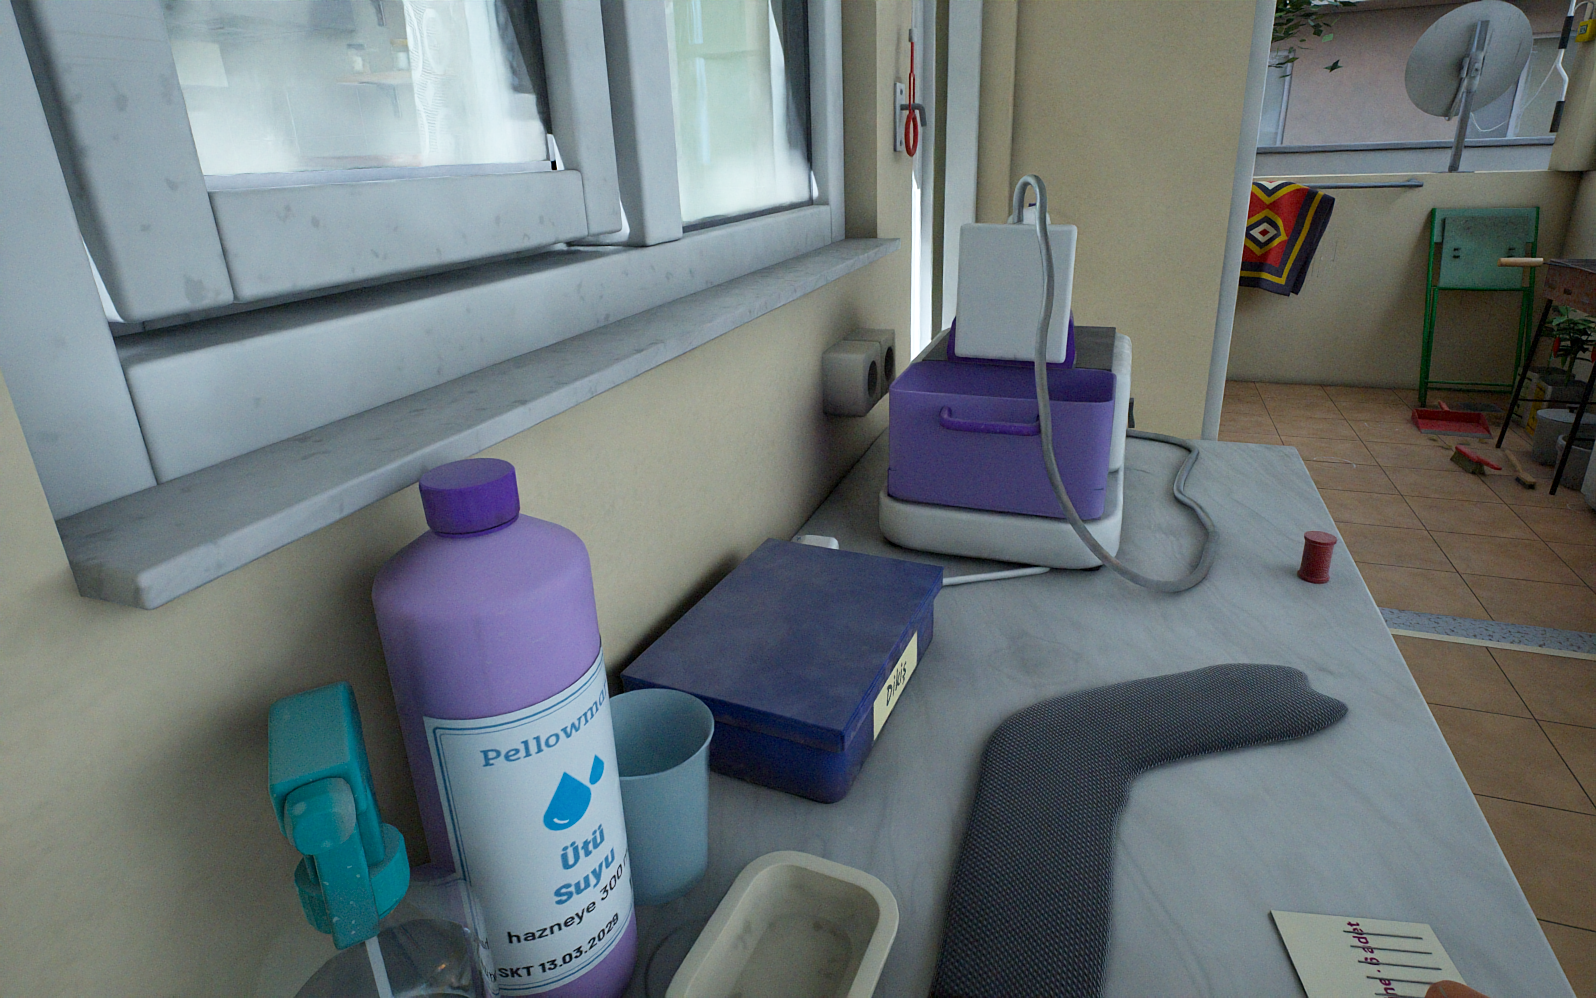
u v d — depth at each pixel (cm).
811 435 87.8
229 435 33.9
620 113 60.1
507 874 33.2
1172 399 217.8
